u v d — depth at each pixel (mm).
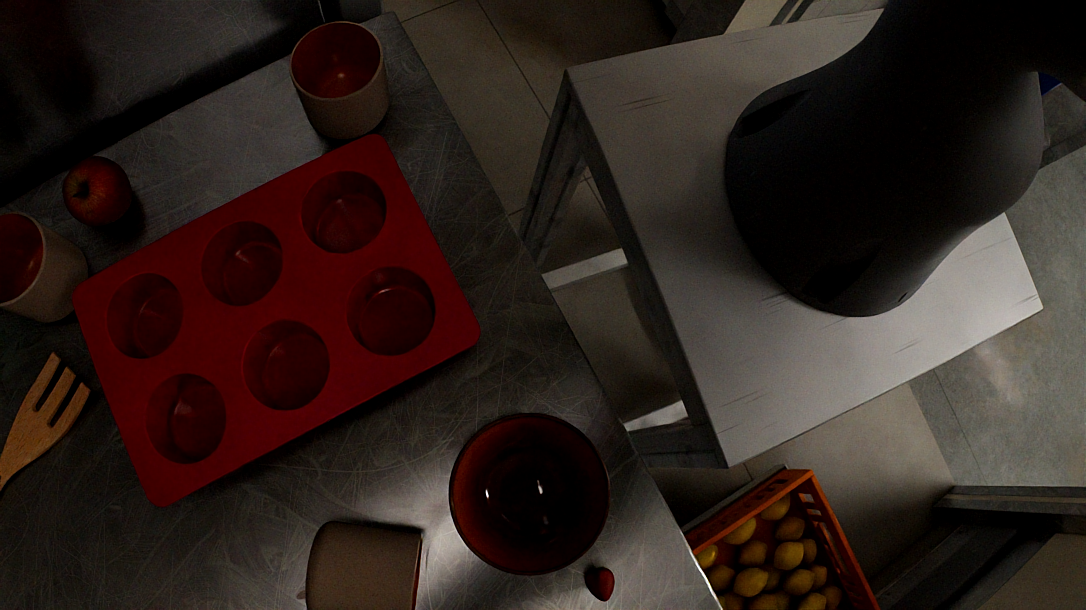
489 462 531
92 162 485
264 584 508
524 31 1627
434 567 533
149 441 468
